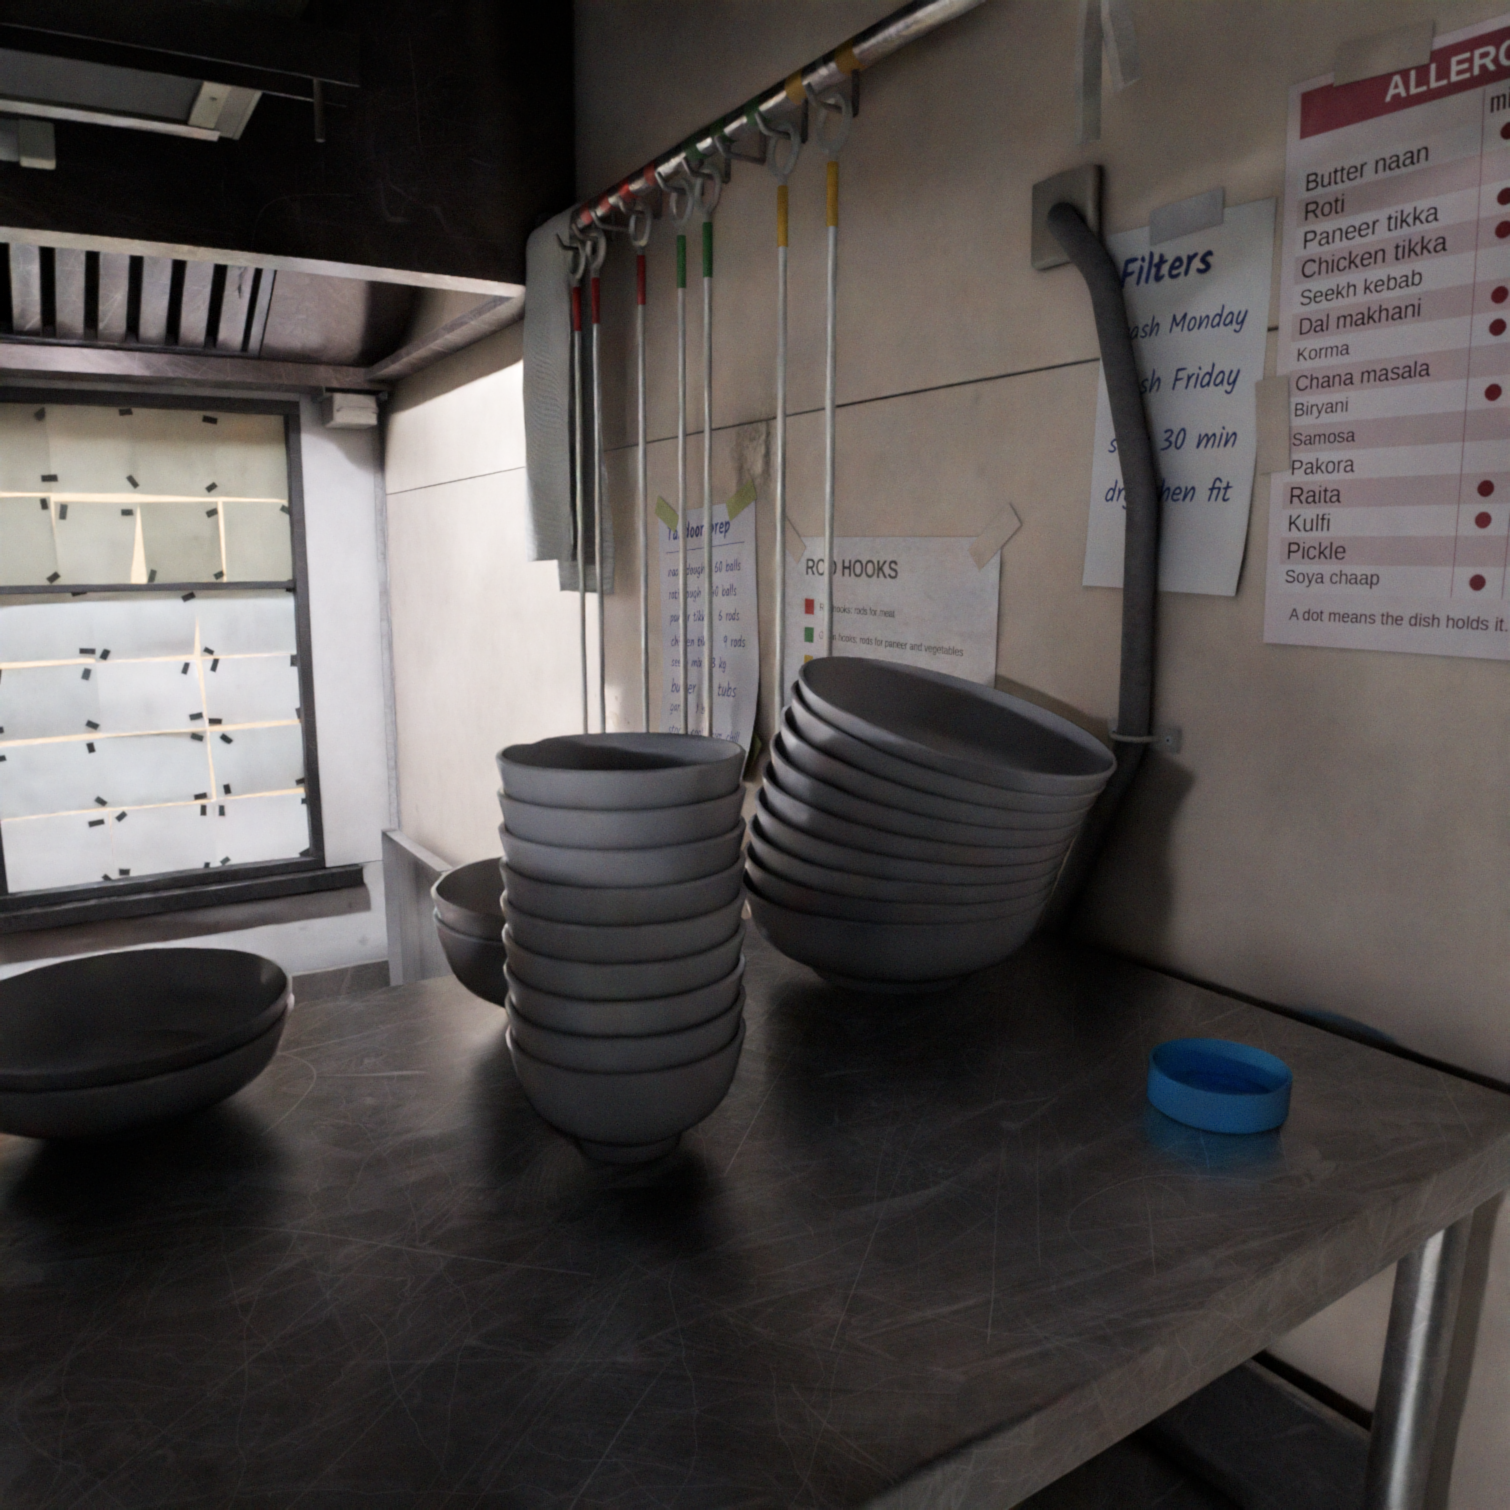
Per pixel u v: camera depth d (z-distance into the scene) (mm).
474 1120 557
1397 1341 587
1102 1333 398
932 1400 366
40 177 1135
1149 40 723
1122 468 747
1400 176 599
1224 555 713
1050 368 825
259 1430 349
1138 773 791
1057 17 783
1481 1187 533
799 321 1075
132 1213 469
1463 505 590
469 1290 423
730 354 1181
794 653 1130
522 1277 432
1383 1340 666
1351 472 641
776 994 726
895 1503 331
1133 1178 503
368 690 2368
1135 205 747
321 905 2377
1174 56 709
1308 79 636
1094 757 741
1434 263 589
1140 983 743
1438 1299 571
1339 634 655
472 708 1966
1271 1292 434
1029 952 804
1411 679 624
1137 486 739
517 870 486
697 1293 423
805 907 691
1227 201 690
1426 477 605
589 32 1387
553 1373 379
